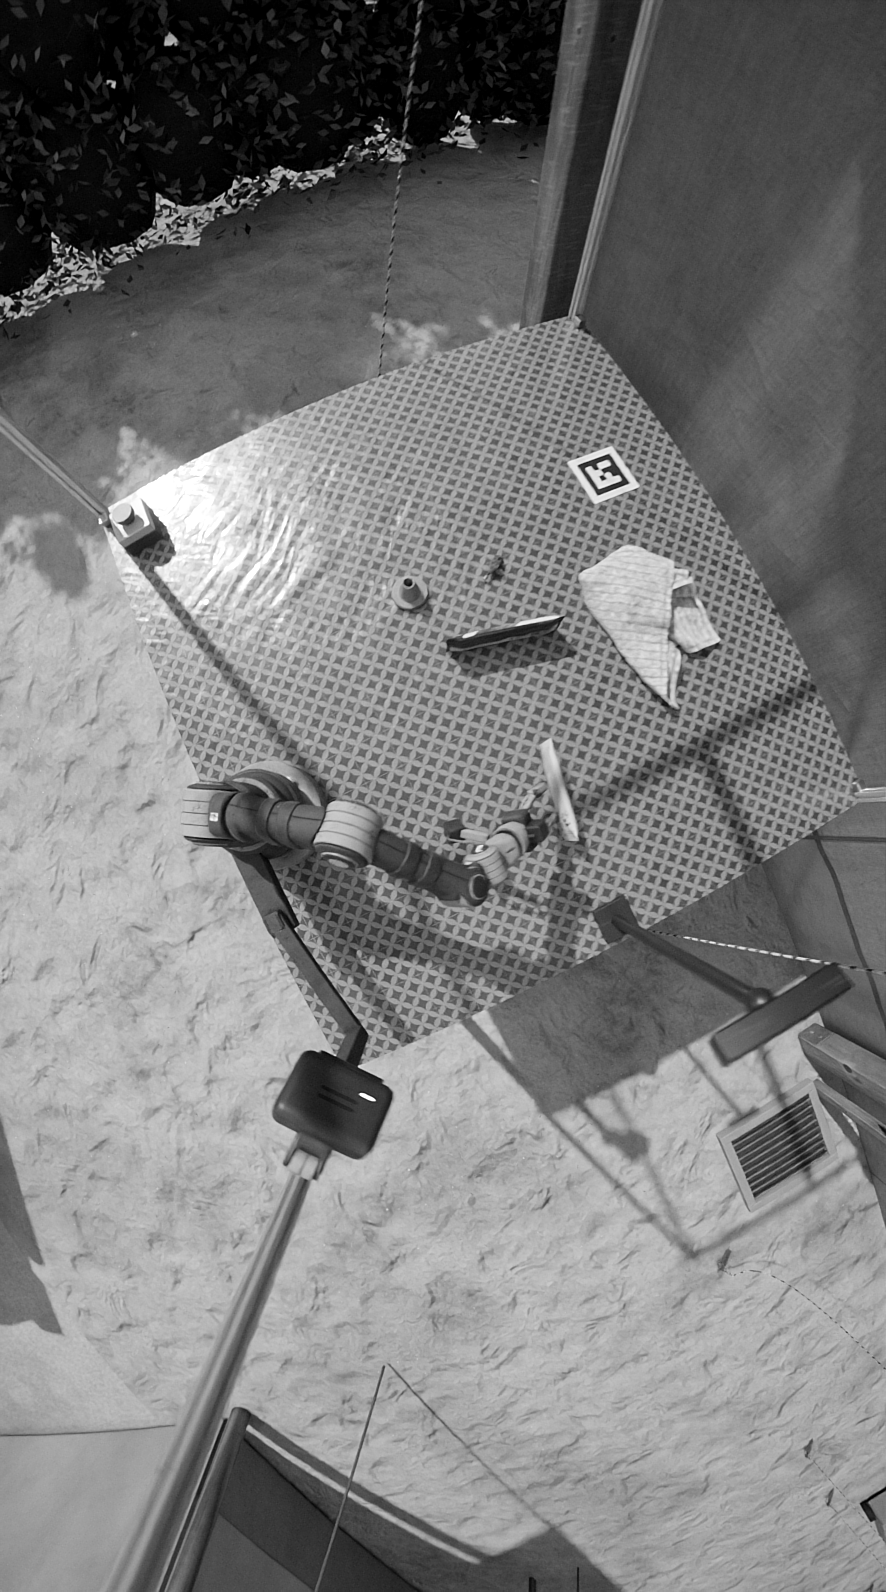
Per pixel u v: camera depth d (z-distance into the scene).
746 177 0.530
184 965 1.666
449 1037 1.656
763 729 0.862
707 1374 1.596
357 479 0.877
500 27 1.206
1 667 1.701
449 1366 1.606
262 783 0.707
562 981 1.664
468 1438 1.588
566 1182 1.639
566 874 0.853
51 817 1.680
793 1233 1.626
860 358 0.588
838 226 0.476
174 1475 0.186
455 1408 1.596
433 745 0.860
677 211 0.673
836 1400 1.584
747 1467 1.568
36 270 1.409
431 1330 1.614
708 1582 1.520
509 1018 1.658
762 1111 1.615
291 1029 1.658
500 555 0.872
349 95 1.326
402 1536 1.552
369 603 0.869
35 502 1.726
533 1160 1.643
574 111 0.580
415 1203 1.634
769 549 1.007
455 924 0.850
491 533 0.873
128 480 1.730
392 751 0.860
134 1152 1.638
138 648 1.701
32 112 0.948
